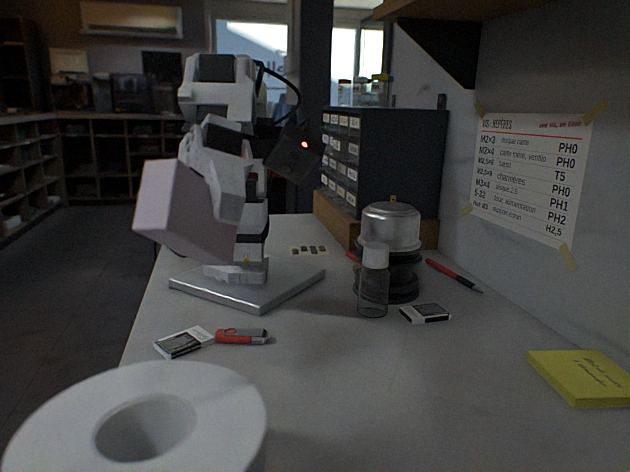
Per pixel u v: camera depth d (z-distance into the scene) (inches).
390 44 37.97
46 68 190.35
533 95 21.48
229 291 22.38
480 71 25.66
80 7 186.82
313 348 18.40
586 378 16.18
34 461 7.36
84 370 75.29
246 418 8.49
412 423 14.23
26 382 71.78
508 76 23.25
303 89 77.36
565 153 19.53
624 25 16.61
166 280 24.86
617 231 17.22
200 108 14.13
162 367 10.06
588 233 18.58
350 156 34.02
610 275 17.60
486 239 25.69
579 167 18.80
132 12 183.78
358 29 213.52
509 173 23.32
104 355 79.79
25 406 66.26
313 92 77.86
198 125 13.02
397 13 23.33
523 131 22.14
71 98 180.03
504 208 23.83
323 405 14.96
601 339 18.13
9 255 127.89
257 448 7.76
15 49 184.60
